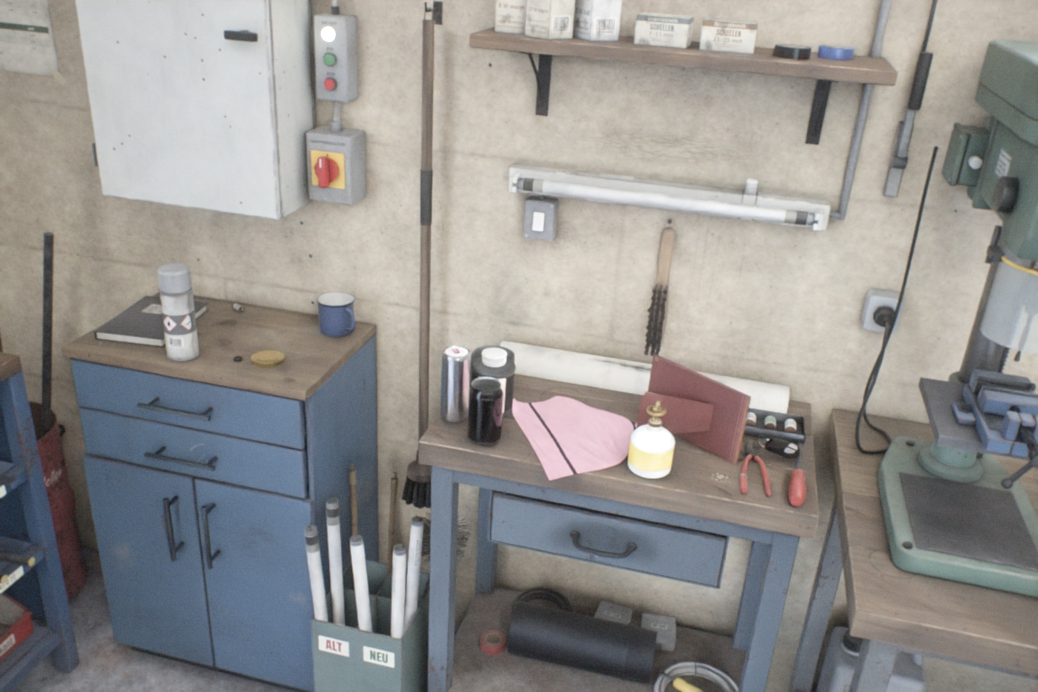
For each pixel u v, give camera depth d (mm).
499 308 2065
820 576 2022
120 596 2232
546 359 1988
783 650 2242
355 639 1941
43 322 2241
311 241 2120
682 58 1561
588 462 1687
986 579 1412
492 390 1676
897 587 1409
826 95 1620
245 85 1800
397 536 2411
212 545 2082
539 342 2074
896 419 1913
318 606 1934
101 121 1916
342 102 1963
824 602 2046
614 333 2018
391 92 1927
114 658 2345
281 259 2160
